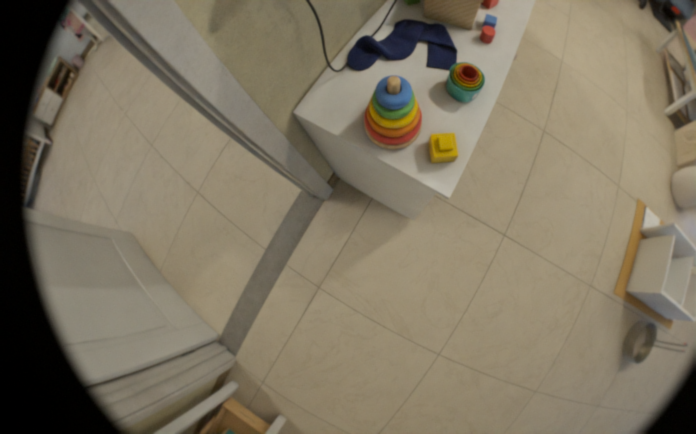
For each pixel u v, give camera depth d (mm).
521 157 1192
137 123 1334
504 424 858
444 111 576
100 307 518
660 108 1268
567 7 1495
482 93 587
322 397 939
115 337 483
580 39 1403
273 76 473
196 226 1148
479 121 568
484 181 1168
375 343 1007
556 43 1383
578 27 1437
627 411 744
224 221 1152
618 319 950
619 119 1241
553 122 1236
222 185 1197
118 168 1255
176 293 1040
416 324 1024
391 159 551
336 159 804
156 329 709
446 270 1078
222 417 831
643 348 848
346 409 922
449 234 1115
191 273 1088
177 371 620
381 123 485
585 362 909
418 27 620
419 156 551
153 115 1338
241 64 380
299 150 734
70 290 421
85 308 440
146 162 1252
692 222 1036
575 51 1370
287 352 997
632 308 955
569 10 1486
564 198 1134
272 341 1010
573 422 803
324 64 614
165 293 963
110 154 1289
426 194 600
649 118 1245
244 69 392
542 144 1206
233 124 434
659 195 1107
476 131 563
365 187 979
